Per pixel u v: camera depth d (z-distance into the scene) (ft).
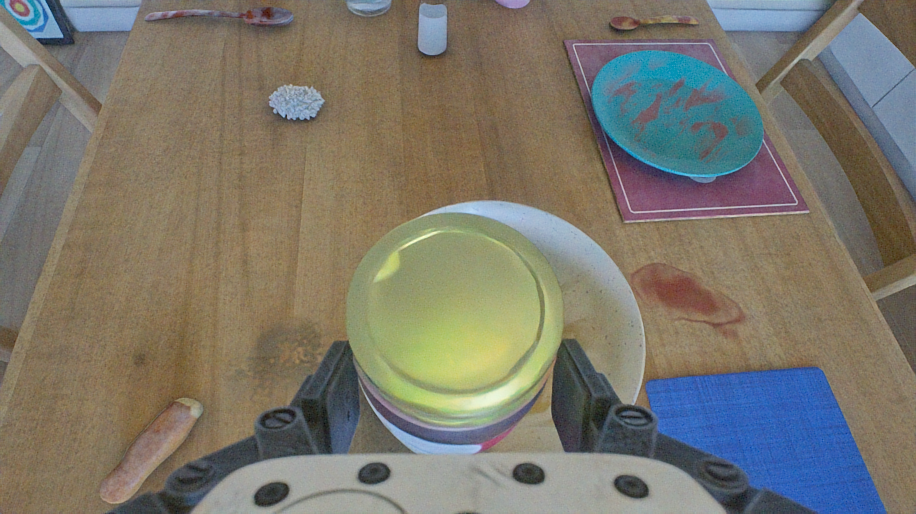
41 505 1.076
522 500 0.259
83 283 1.344
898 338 4.179
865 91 5.311
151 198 1.496
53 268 1.361
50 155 4.561
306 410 0.410
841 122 2.112
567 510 0.252
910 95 4.828
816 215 1.633
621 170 1.654
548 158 1.679
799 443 1.246
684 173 1.572
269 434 0.368
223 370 1.252
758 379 1.325
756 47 6.081
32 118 1.921
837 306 1.463
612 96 1.786
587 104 1.803
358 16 1.996
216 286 1.366
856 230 4.738
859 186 2.039
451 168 1.630
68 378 1.216
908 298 4.388
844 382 1.344
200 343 1.283
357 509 0.254
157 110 1.675
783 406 1.292
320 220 1.496
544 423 1.162
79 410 1.181
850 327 1.431
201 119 1.667
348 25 1.964
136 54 1.806
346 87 1.787
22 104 1.869
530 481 0.275
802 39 2.225
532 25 2.040
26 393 1.192
